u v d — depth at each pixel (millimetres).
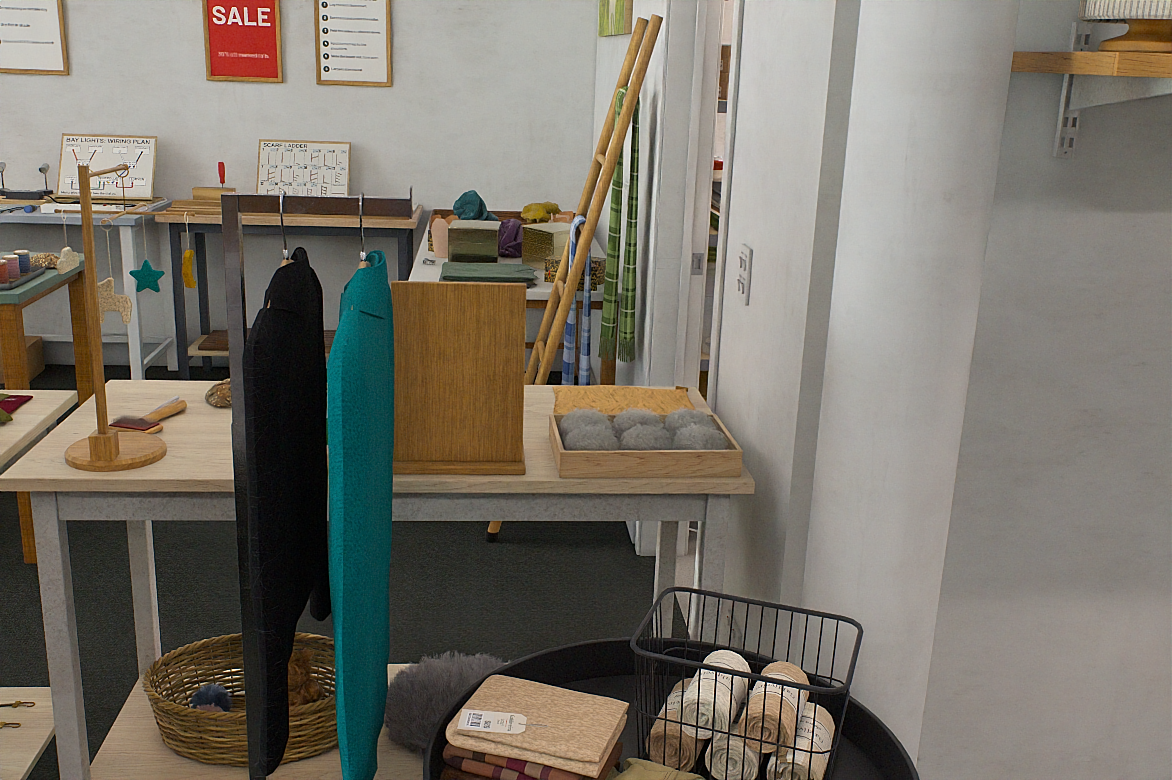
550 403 2444
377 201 1552
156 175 5604
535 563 3765
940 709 2147
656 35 3492
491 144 5698
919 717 1808
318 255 5780
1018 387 1976
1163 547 2089
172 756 2321
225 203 1532
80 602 3389
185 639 3204
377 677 1763
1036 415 1993
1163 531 2080
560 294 3822
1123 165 1880
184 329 5275
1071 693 2162
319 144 5556
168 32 5425
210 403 2355
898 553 1683
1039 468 2023
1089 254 1918
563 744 1477
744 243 2368
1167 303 1955
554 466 2074
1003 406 1983
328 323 5883
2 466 2134
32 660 3067
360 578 1454
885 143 1545
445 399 1997
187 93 5509
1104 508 2056
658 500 2077
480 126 5668
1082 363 1973
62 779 2128
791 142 2014
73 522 3942
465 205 5316
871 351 1618
